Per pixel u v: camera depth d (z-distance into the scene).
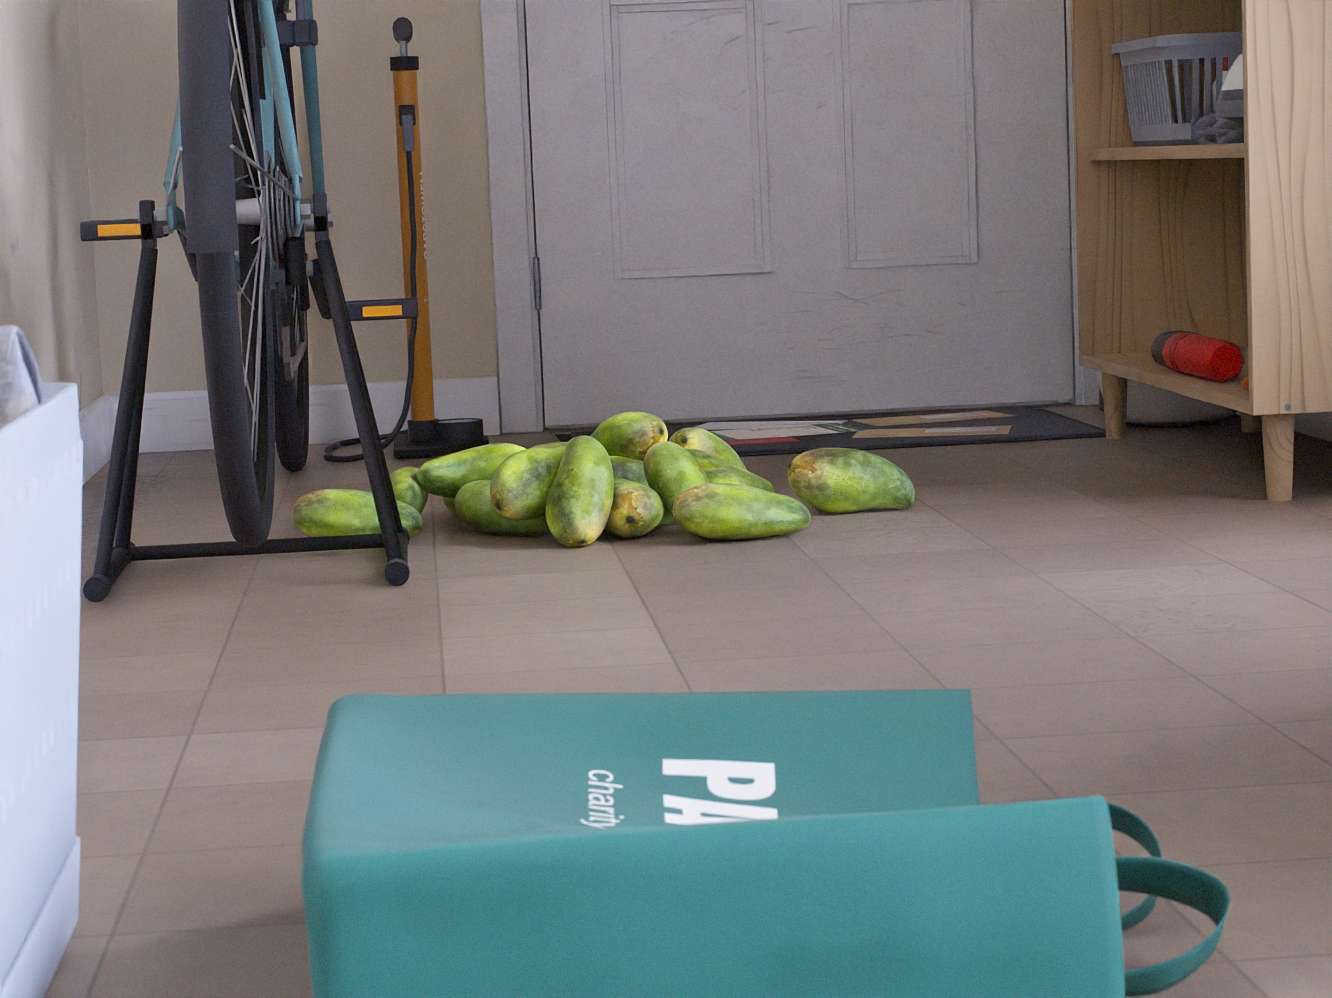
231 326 2.655
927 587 2.715
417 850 1.263
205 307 2.647
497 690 2.274
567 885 1.267
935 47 4.470
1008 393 4.541
